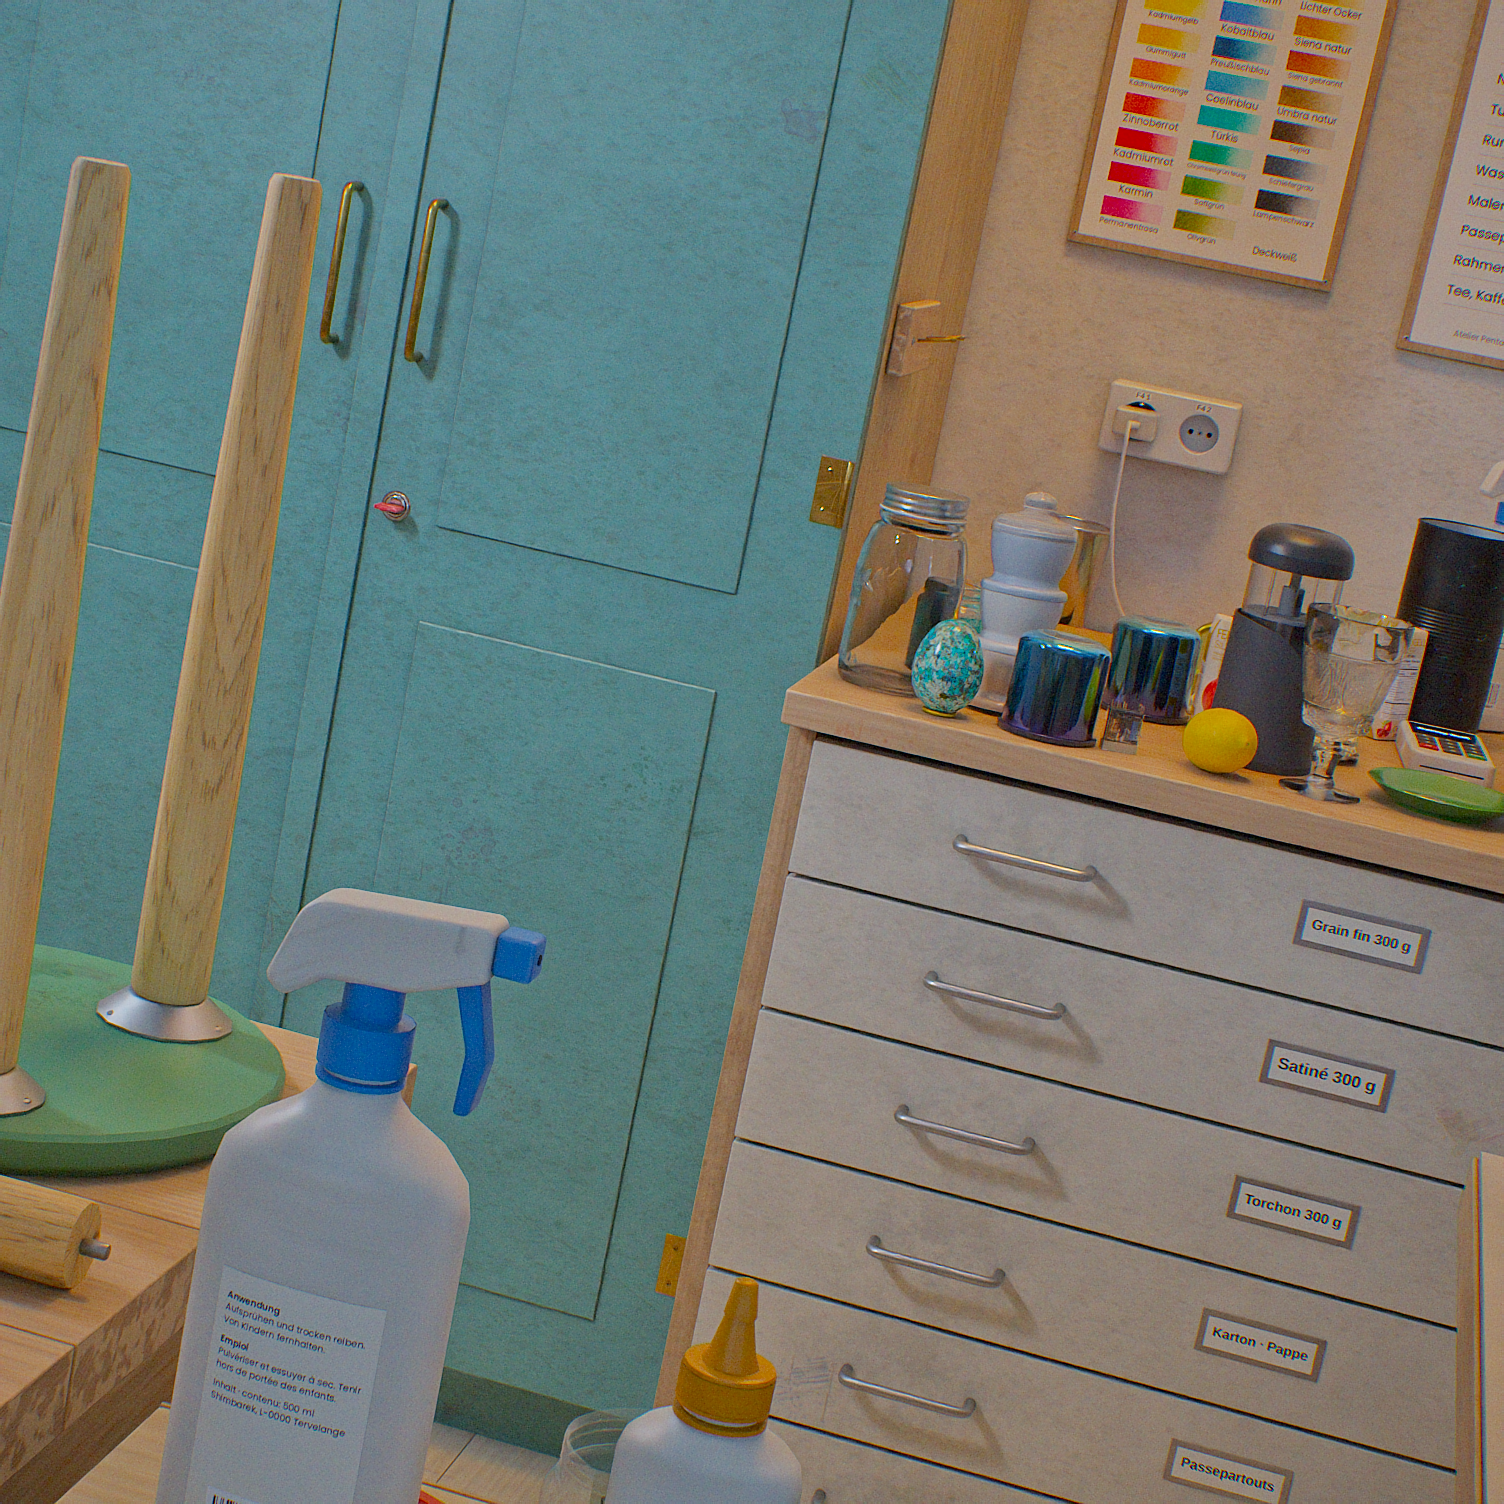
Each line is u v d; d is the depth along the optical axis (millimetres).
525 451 2926
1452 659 2972
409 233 2914
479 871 3011
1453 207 3147
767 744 2921
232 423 1575
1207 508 3268
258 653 1611
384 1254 1067
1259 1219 2657
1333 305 3200
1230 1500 2708
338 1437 1082
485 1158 3062
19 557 1432
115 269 1410
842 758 2678
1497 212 3137
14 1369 1273
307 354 2966
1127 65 3201
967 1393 2751
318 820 3048
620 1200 3039
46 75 2978
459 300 2920
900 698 2721
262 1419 1086
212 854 1621
